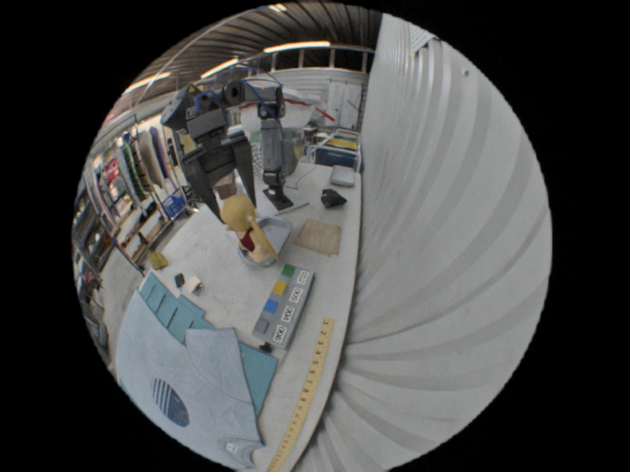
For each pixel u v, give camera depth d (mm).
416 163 200
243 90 171
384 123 464
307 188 738
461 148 75
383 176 422
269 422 143
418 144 178
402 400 65
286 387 219
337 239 511
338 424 126
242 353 261
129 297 700
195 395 134
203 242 465
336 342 301
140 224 1008
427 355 84
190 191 1845
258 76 2044
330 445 78
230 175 2480
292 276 370
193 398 124
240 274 402
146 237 1199
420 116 166
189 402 108
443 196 118
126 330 140
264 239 202
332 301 372
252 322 317
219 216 191
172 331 236
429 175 155
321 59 2190
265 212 572
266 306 300
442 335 74
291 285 354
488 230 55
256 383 209
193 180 143
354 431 84
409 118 217
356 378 184
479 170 63
